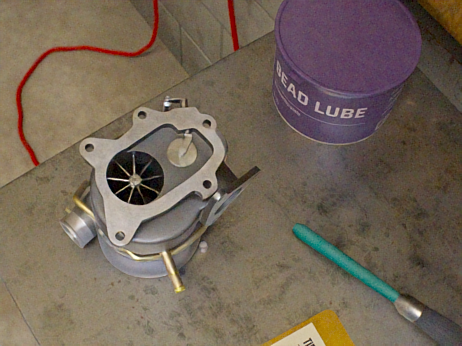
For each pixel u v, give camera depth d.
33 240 0.873
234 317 0.836
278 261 0.871
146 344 0.817
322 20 0.874
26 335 1.705
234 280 0.858
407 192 0.921
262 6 1.424
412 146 0.954
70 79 2.061
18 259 0.860
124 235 0.715
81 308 0.835
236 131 0.955
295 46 0.854
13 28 2.146
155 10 1.847
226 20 1.619
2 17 2.166
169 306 0.840
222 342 0.822
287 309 0.843
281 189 0.917
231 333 0.827
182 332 0.826
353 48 0.856
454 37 0.917
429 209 0.910
